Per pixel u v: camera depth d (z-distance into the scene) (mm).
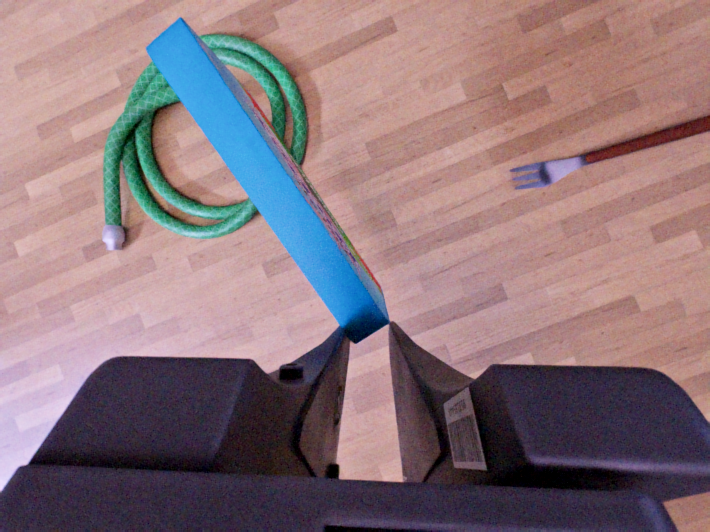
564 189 294
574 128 293
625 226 290
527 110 297
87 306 333
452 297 303
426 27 304
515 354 298
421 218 305
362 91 309
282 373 71
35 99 337
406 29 305
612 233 291
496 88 299
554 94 295
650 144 275
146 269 327
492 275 300
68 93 334
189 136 323
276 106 300
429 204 304
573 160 283
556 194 295
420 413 71
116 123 298
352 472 311
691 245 286
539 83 296
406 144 306
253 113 139
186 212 313
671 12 286
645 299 289
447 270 303
